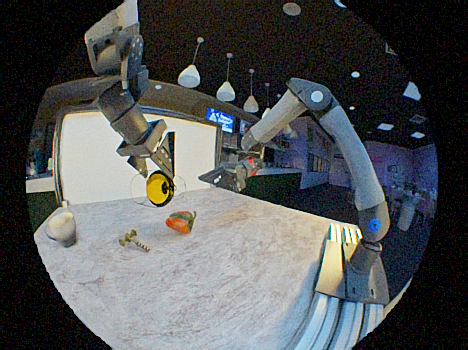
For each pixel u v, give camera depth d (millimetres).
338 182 5350
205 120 824
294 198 3142
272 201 2349
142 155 170
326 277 124
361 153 119
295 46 892
